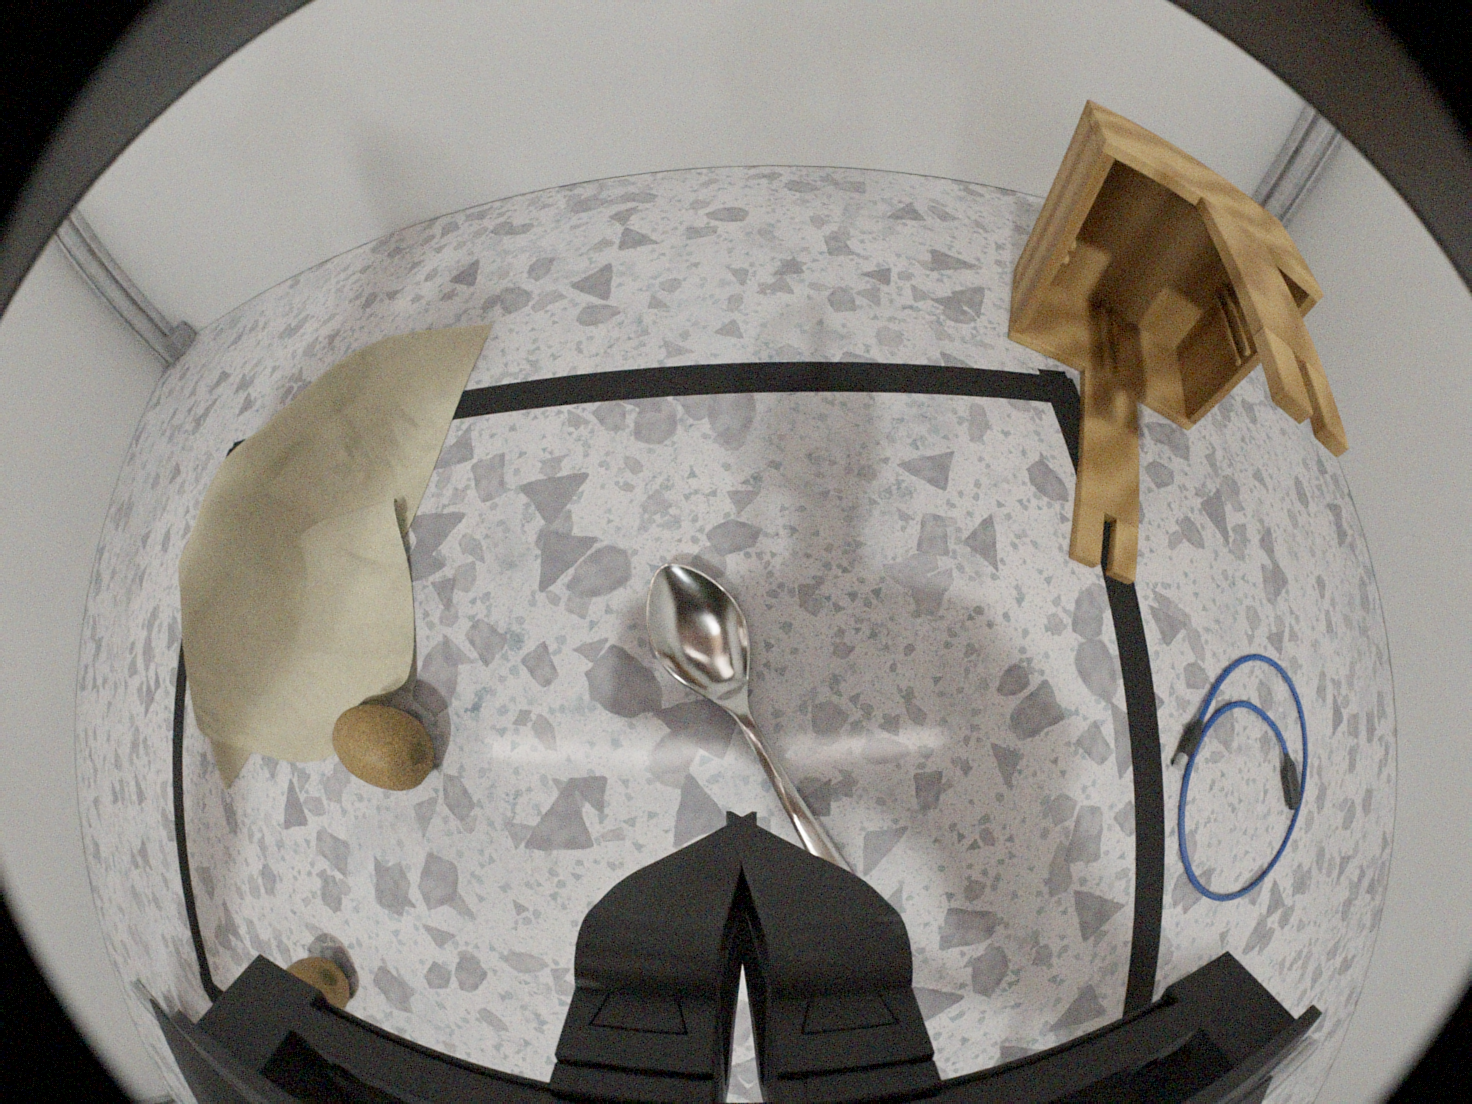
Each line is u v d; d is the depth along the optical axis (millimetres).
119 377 252
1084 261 280
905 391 278
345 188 292
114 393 249
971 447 266
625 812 204
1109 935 174
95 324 176
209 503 194
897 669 226
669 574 220
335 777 200
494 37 208
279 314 337
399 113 243
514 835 198
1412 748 157
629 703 221
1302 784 186
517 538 247
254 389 300
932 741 215
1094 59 214
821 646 230
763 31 242
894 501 254
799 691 223
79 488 206
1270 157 216
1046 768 208
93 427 219
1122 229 240
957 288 312
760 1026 68
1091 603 236
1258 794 191
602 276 314
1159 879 182
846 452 264
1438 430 135
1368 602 231
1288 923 152
